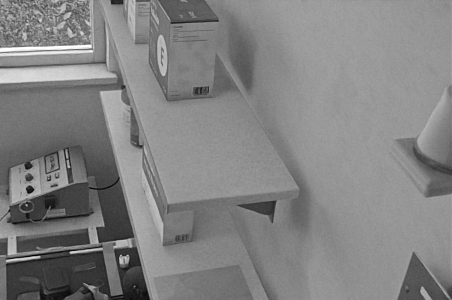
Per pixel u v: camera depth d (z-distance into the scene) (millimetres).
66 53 2633
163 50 1216
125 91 1689
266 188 1029
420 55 721
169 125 1158
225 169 1062
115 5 1601
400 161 583
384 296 846
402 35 752
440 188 549
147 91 1254
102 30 2622
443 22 676
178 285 1241
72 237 3070
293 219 1134
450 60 670
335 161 952
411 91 744
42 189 2475
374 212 853
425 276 705
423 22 710
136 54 1384
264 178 1051
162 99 1234
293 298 1168
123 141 1637
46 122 2686
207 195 999
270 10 1155
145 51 1401
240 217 1443
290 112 1105
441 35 681
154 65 1302
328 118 963
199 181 1027
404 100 760
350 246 929
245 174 1055
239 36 1338
